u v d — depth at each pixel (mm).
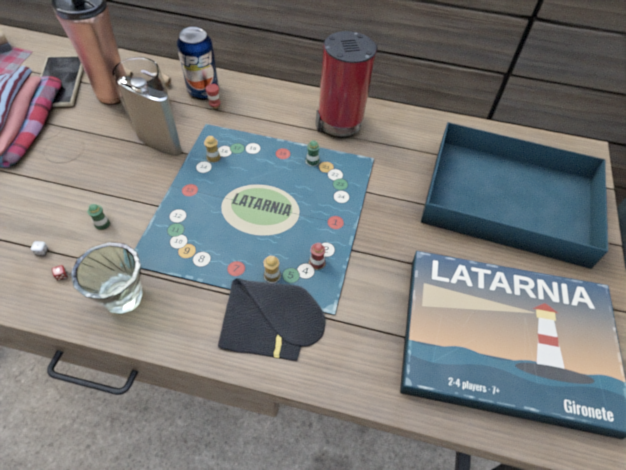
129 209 793
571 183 863
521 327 667
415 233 790
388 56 1096
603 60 991
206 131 899
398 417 621
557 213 822
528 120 1142
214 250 750
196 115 929
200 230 770
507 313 679
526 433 617
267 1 1063
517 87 1083
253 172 846
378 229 791
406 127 934
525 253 776
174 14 1151
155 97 771
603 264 770
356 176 851
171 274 722
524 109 1122
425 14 1002
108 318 682
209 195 812
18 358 1438
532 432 618
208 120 922
